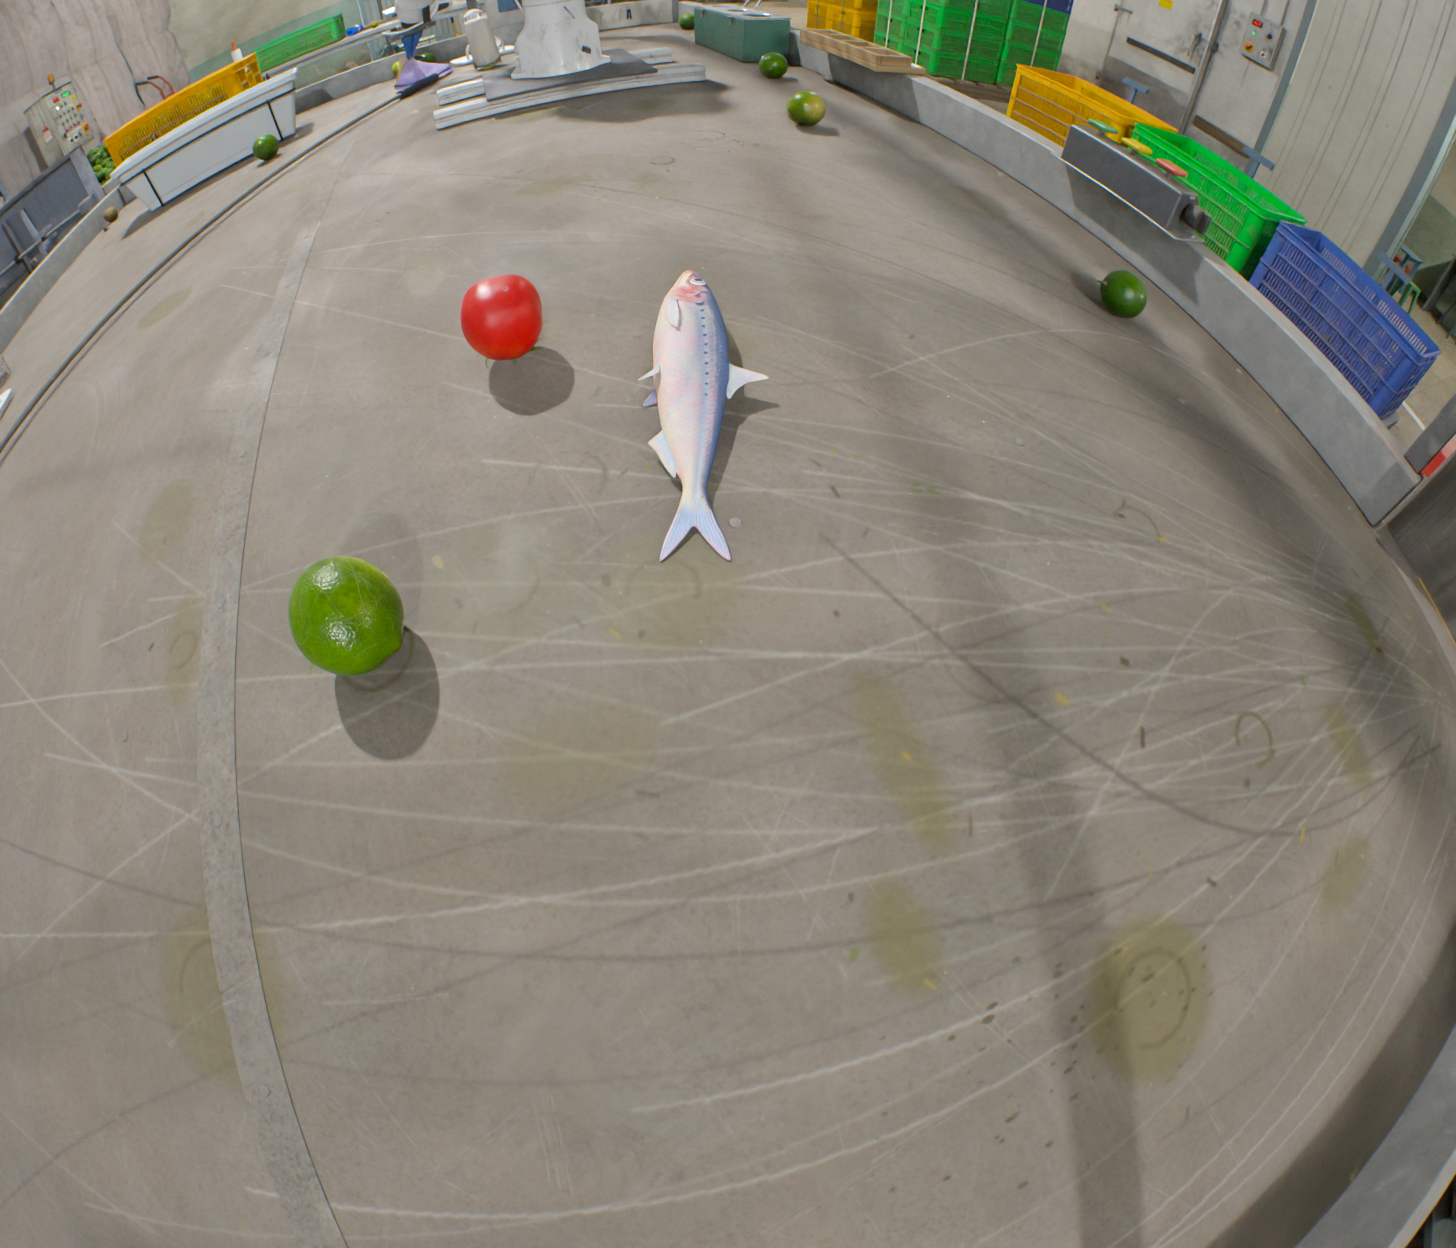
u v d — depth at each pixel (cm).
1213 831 24.5
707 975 22.8
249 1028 19.8
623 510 34.6
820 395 39.5
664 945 23.4
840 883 24.7
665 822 26.1
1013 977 22.1
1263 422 40.9
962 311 45.4
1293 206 187.0
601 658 30.1
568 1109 19.7
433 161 67.8
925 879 24.6
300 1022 20.4
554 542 33.5
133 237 77.6
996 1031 20.9
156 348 49.1
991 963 22.5
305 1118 17.9
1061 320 45.8
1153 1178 15.7
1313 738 26.5
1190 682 28.8
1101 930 22.8
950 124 68.5
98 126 241.8
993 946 22.9
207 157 83.9
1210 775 26.1
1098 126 45.9
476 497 35.3
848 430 37.8
